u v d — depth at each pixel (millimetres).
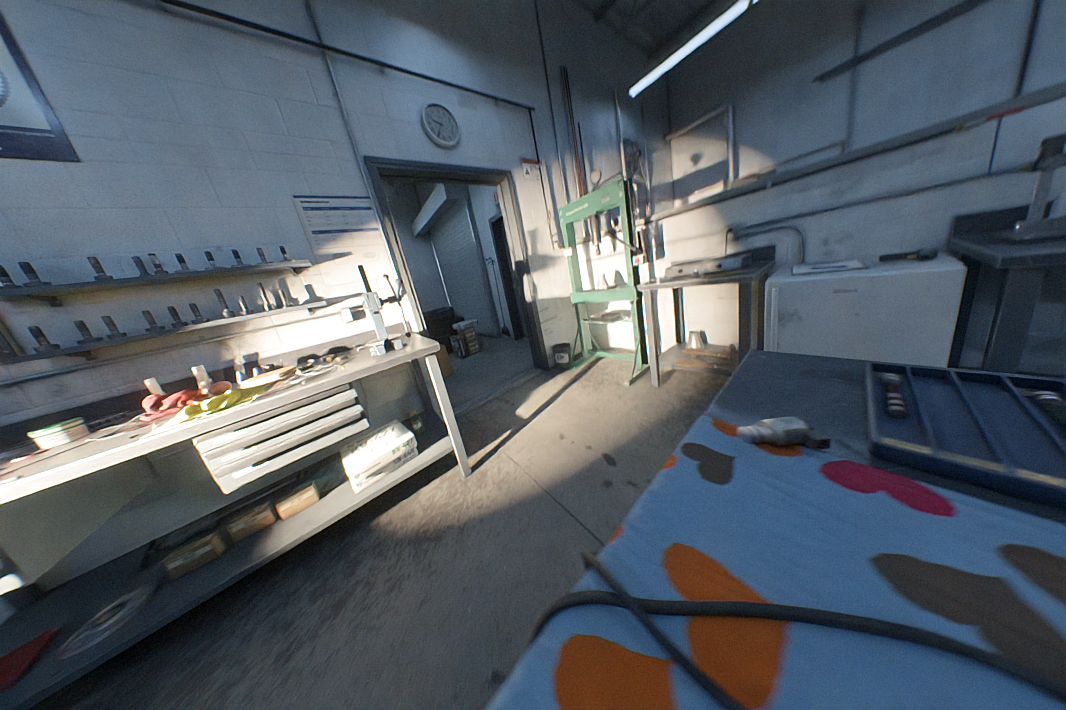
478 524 1157
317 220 1517
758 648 144
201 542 1004
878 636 139
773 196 1550
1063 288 999
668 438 1427
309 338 1532
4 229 962
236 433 883
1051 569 149
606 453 1415
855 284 1000
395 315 1818
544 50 2510
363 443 1396
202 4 1214
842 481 222
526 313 2713
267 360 1419
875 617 146
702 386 1856
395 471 1324
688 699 132
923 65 2466
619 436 1526
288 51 1403
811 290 1100
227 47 1270
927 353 917
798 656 138
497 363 3374
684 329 2212
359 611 920
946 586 151
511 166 2352
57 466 674
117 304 1120
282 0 1379
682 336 2203
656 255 2215
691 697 133
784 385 369
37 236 1001
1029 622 133
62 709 826
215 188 1272
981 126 1030
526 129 2432
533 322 2681
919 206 1186
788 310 1177
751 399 354
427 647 787
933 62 2425
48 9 988
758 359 456
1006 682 119
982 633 133
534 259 2591
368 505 1408
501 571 950
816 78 2934
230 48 1276
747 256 1562
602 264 2692
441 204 4483
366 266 1686
